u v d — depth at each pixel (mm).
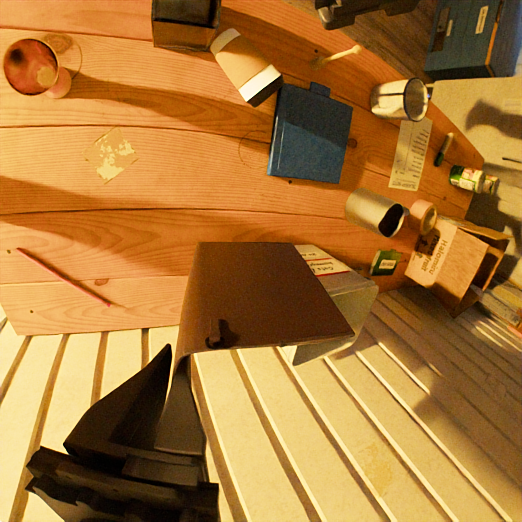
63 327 336
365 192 445
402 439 286
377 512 192
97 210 286
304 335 121
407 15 972
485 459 237
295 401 344
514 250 1272
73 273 307
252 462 243
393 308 669
